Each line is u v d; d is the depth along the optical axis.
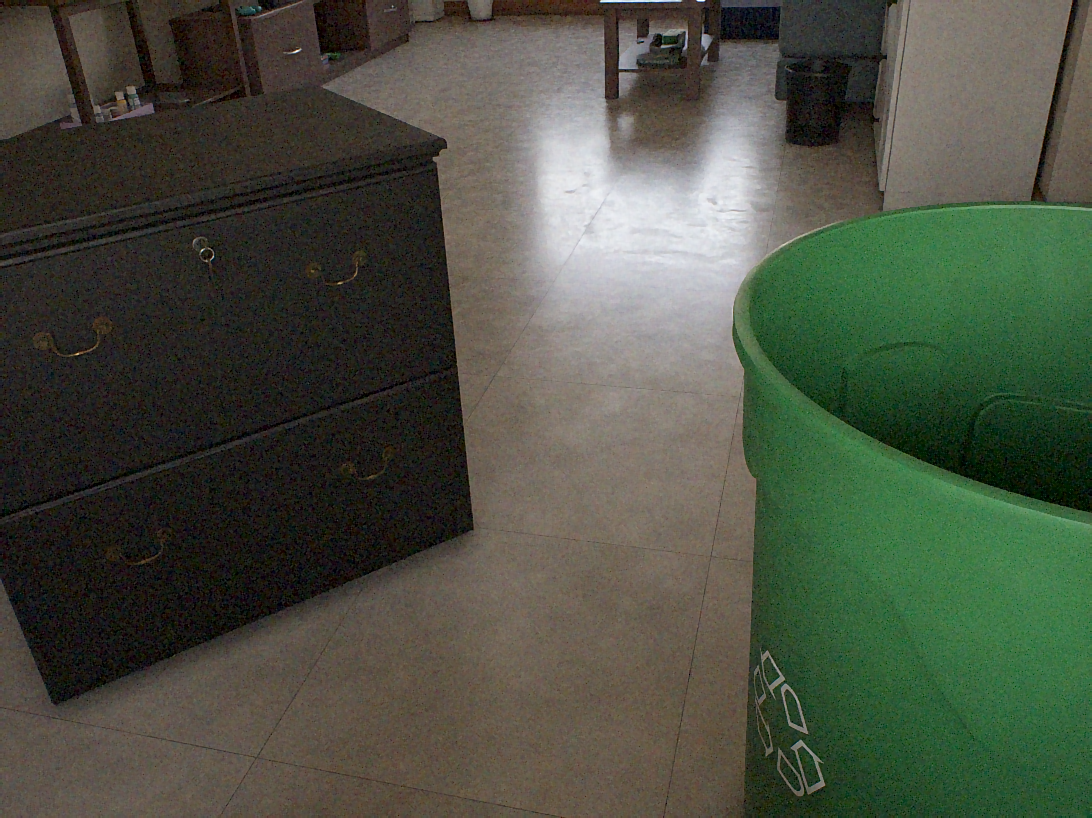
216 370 1.463
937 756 0.791
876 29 3.970
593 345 2.577
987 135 3.129
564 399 2.340
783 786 0.997
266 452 1.565
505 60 5.850
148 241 1.334
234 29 4.518
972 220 1.097
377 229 1.513
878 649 0.789
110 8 4.568
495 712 1.518
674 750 1.439
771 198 3.504
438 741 1.474
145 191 1.345
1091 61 2.831
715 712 1.497
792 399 0.747
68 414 1.369
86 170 1.449
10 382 1.310
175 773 1.447
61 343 1.326
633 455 2.118
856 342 1.139
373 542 1.758
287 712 1.538
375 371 1.615
